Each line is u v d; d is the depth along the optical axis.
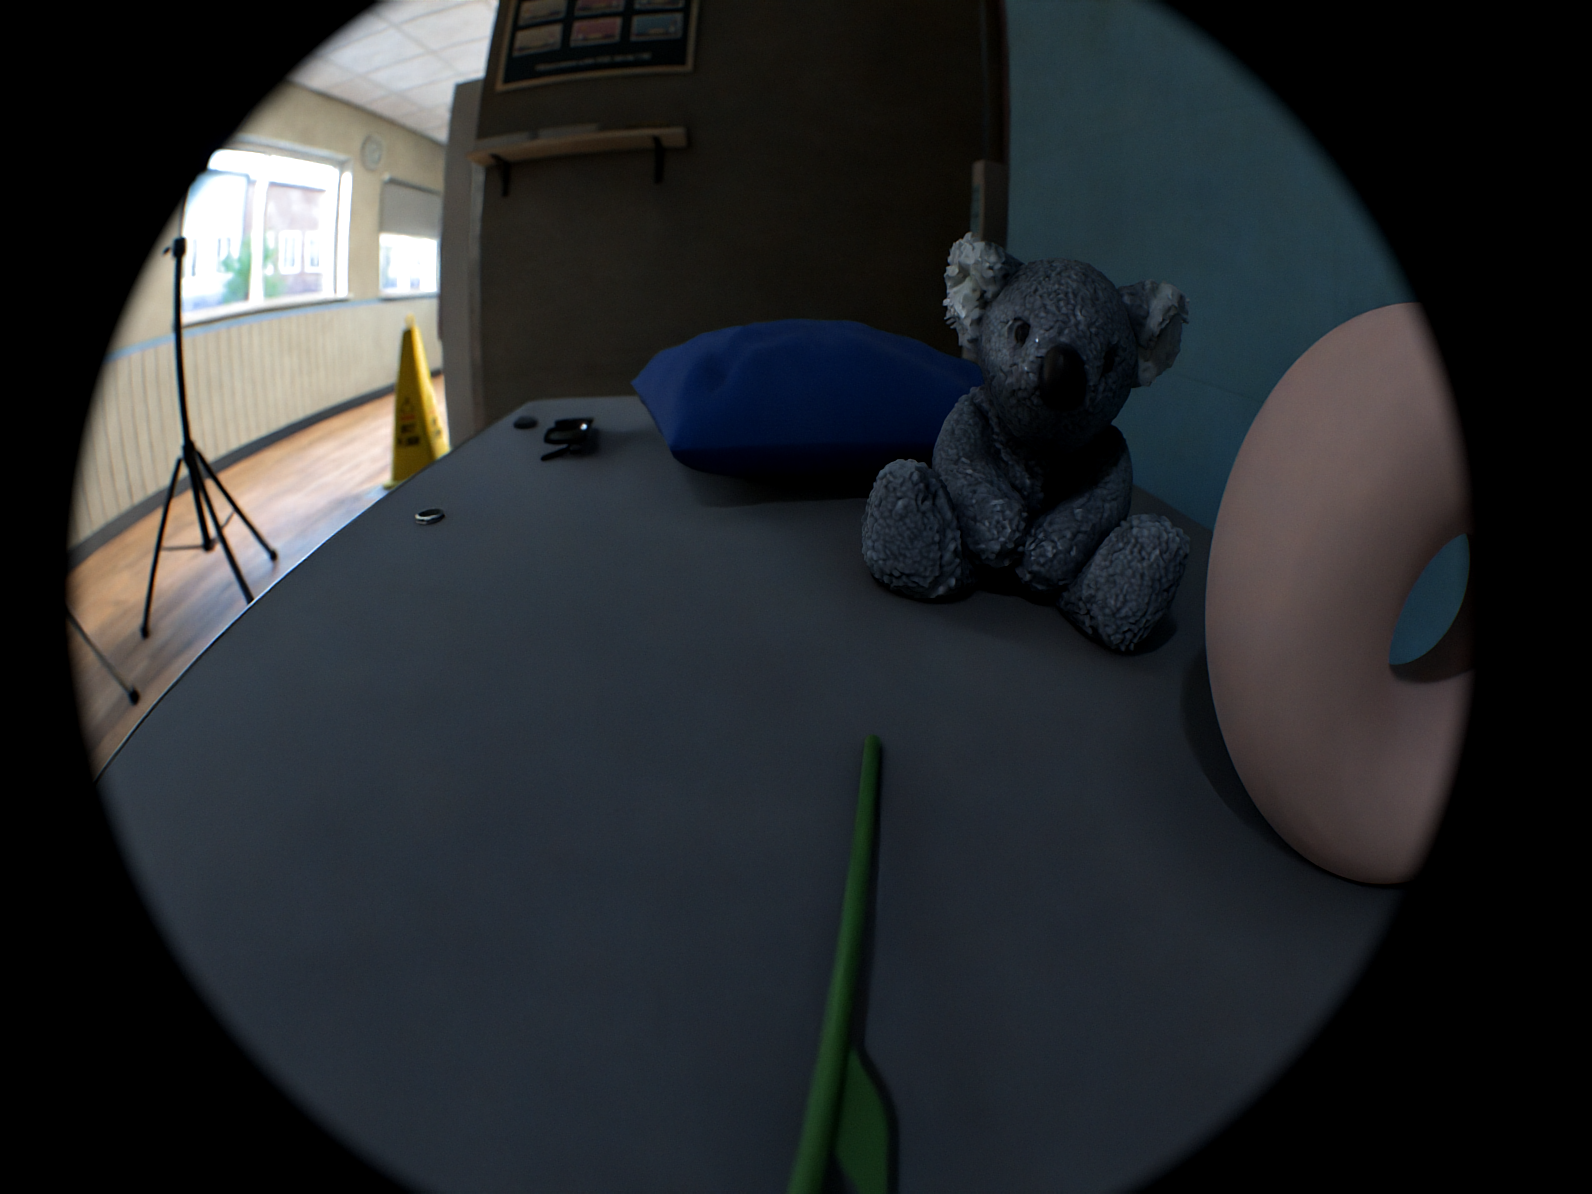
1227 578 0.149
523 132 1.339
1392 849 0.100
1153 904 0.136
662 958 0.129
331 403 3.592
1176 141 0.433
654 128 1.293
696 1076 0.100
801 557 0.351
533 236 1.510
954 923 0.140
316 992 0.094
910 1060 0.104
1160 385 0.582
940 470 0.329
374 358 4.148
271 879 0.121
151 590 0.905
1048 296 0.251
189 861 0.111
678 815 0.175
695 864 0.158
